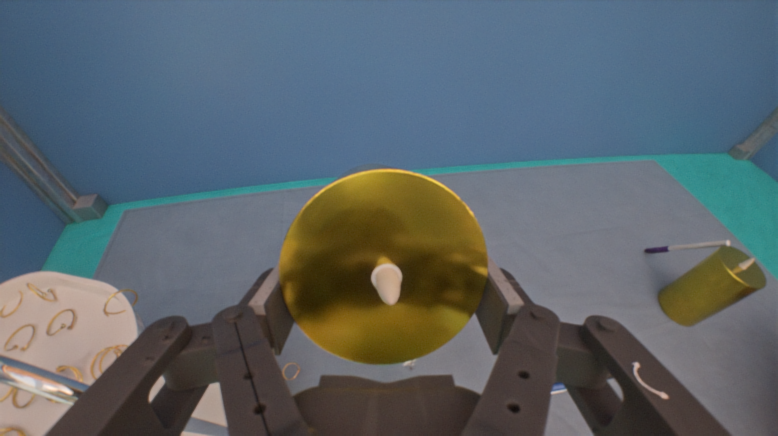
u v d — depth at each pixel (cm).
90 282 17.4
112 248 45.2
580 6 41.4
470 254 10.1
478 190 59.0
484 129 57.5
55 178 42.8
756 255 52.4
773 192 68.8
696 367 37.3
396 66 44.5
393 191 9.2
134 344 6.8
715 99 61.6
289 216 51.8
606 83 53.7
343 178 9.0
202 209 51.9
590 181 63.7
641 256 50.3
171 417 6.9
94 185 47.5
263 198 54.4
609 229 54.2
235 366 5.8
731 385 35.5
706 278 36.3
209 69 38.7
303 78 43.0
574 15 42.4
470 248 10.1
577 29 44.3
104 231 47.5
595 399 7.6
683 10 43.4
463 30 42.0
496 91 51.3
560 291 44.8
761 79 58.6
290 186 57.0
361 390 6.1
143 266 43.4
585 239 52.2
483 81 49.3
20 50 29.4
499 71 48.3
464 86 49.4
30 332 16.1
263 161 52.8
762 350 38.9
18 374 8.6
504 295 9.4
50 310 17.3
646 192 62.8
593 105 57.5
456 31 41.9
